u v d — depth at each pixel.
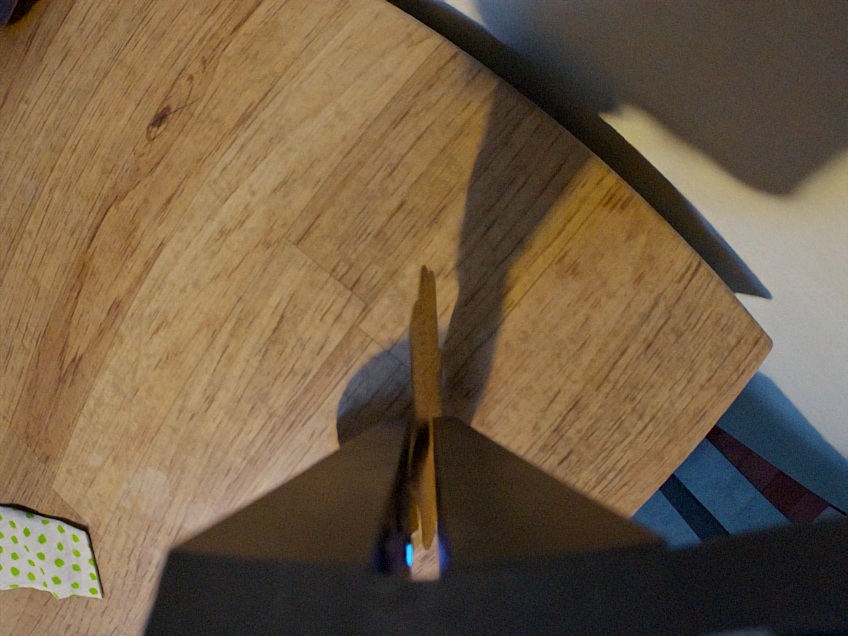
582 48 0.126
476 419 0.166
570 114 0.179
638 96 0.128
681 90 0.108
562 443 0.165
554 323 0.159
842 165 0.082
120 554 0.191
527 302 0.159
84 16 0.152
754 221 0.133
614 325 0.158
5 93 0.160
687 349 0.157
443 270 0.159
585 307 0.157
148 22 0.151
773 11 0.066
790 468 0.436
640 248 0.153
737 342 0.155
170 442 0.177
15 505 0.193
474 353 0.162
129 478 0.182
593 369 0.160
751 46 0.075
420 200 0.156
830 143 0.080
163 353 0.171
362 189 0.157
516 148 0.151
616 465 0.165
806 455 0.327
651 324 0.157
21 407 0.183
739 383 0.157
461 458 0.073
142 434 0.178
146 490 0.182
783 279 0.146
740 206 0.133
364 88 0.152
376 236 0.159
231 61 0.153
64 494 0.188
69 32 0.154
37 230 0.168
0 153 0.164
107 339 0.172
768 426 0.366
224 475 0.177
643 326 0.157
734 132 0.104
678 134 0.129
